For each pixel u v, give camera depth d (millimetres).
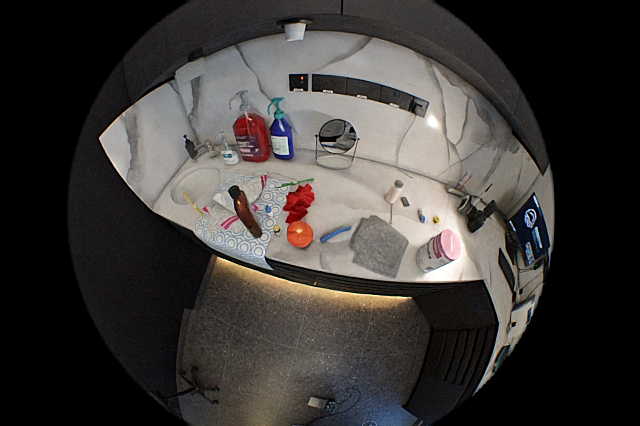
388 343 924
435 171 669
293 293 1237
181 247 891
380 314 1103
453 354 415
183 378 409
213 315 1044
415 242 503
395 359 804
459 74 185
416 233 524
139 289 429
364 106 530
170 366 411
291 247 498
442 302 725
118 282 261
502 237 466
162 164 607
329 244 506
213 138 828
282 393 639
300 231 468
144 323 403
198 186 848
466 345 352
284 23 162
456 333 534
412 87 377
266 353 899
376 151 708
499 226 520
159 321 578
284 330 1042
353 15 91
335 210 582
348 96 511
